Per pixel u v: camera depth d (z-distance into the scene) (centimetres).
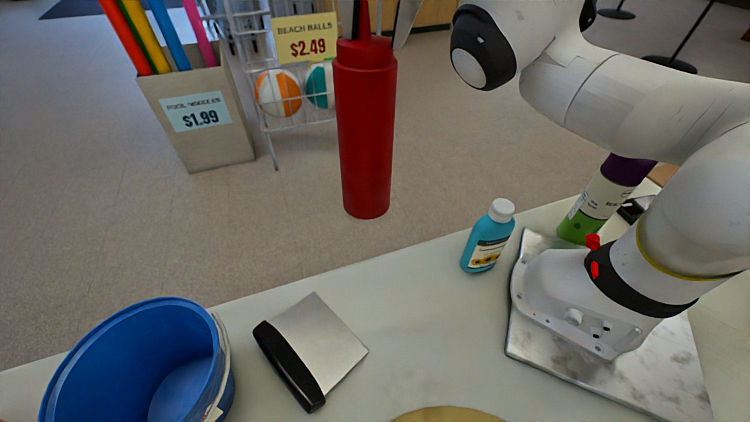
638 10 436.5
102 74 288.0
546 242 65.4
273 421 44.9
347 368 49.2
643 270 40.8
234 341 52.6
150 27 139.0
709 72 297.3
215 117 173.2
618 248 44.8
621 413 45.8
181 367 49.4
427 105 251.6
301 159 202.8
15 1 452.6
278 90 162.1
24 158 202.1
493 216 51.1
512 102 255.7
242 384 48.2
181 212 170.3
